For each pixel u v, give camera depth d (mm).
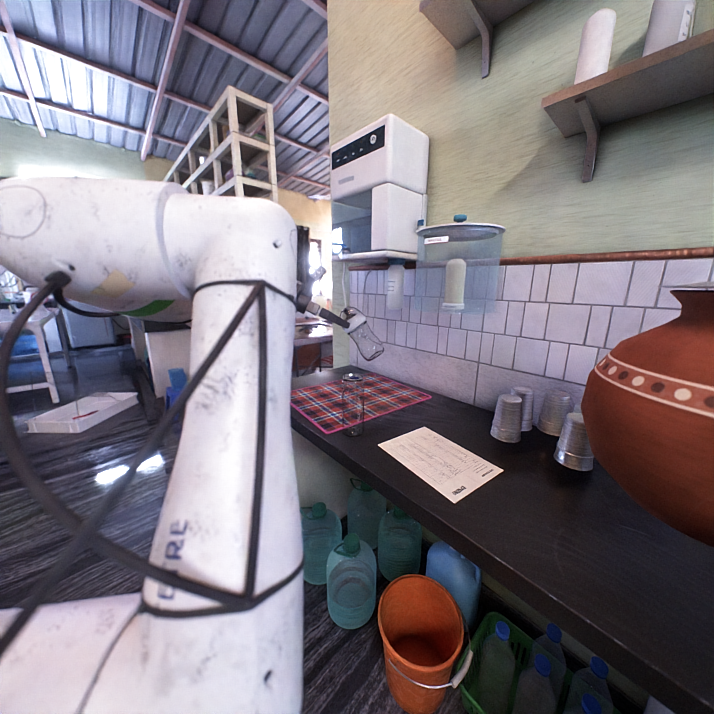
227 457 229
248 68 3451
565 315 726
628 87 506
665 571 404
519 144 750
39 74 3394
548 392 723
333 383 1137
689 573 402
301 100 4048
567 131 652
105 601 239
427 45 890
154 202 267
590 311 689
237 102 2033
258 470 212
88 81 3560
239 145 1957
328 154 5446
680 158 556
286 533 238
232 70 3453
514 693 816
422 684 685
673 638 327
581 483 583
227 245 277
